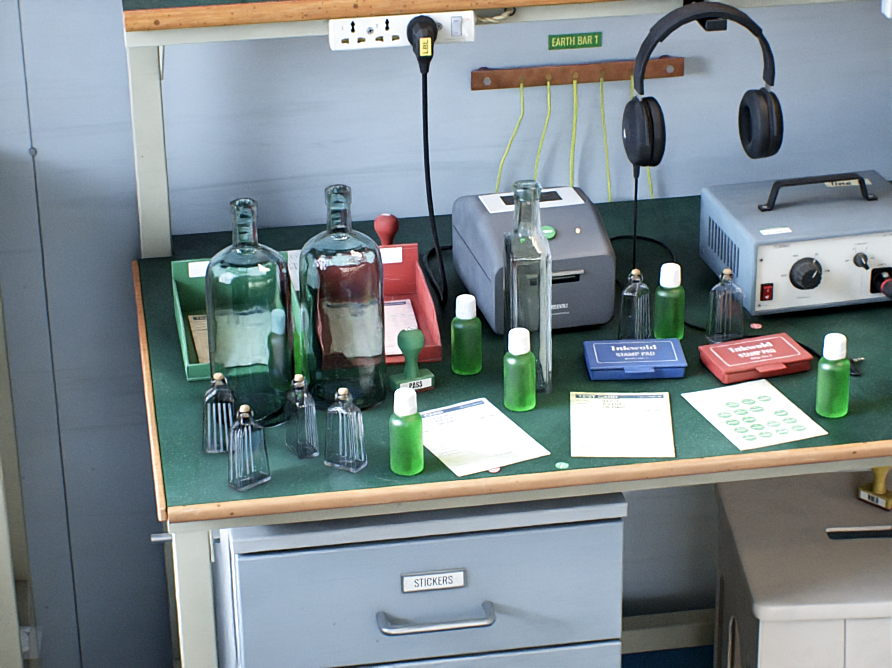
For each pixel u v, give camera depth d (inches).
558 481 90.23
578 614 94.94
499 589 93.84
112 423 119.91
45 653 124.75
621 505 93.19
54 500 121.15
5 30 110.70
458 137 116.67
